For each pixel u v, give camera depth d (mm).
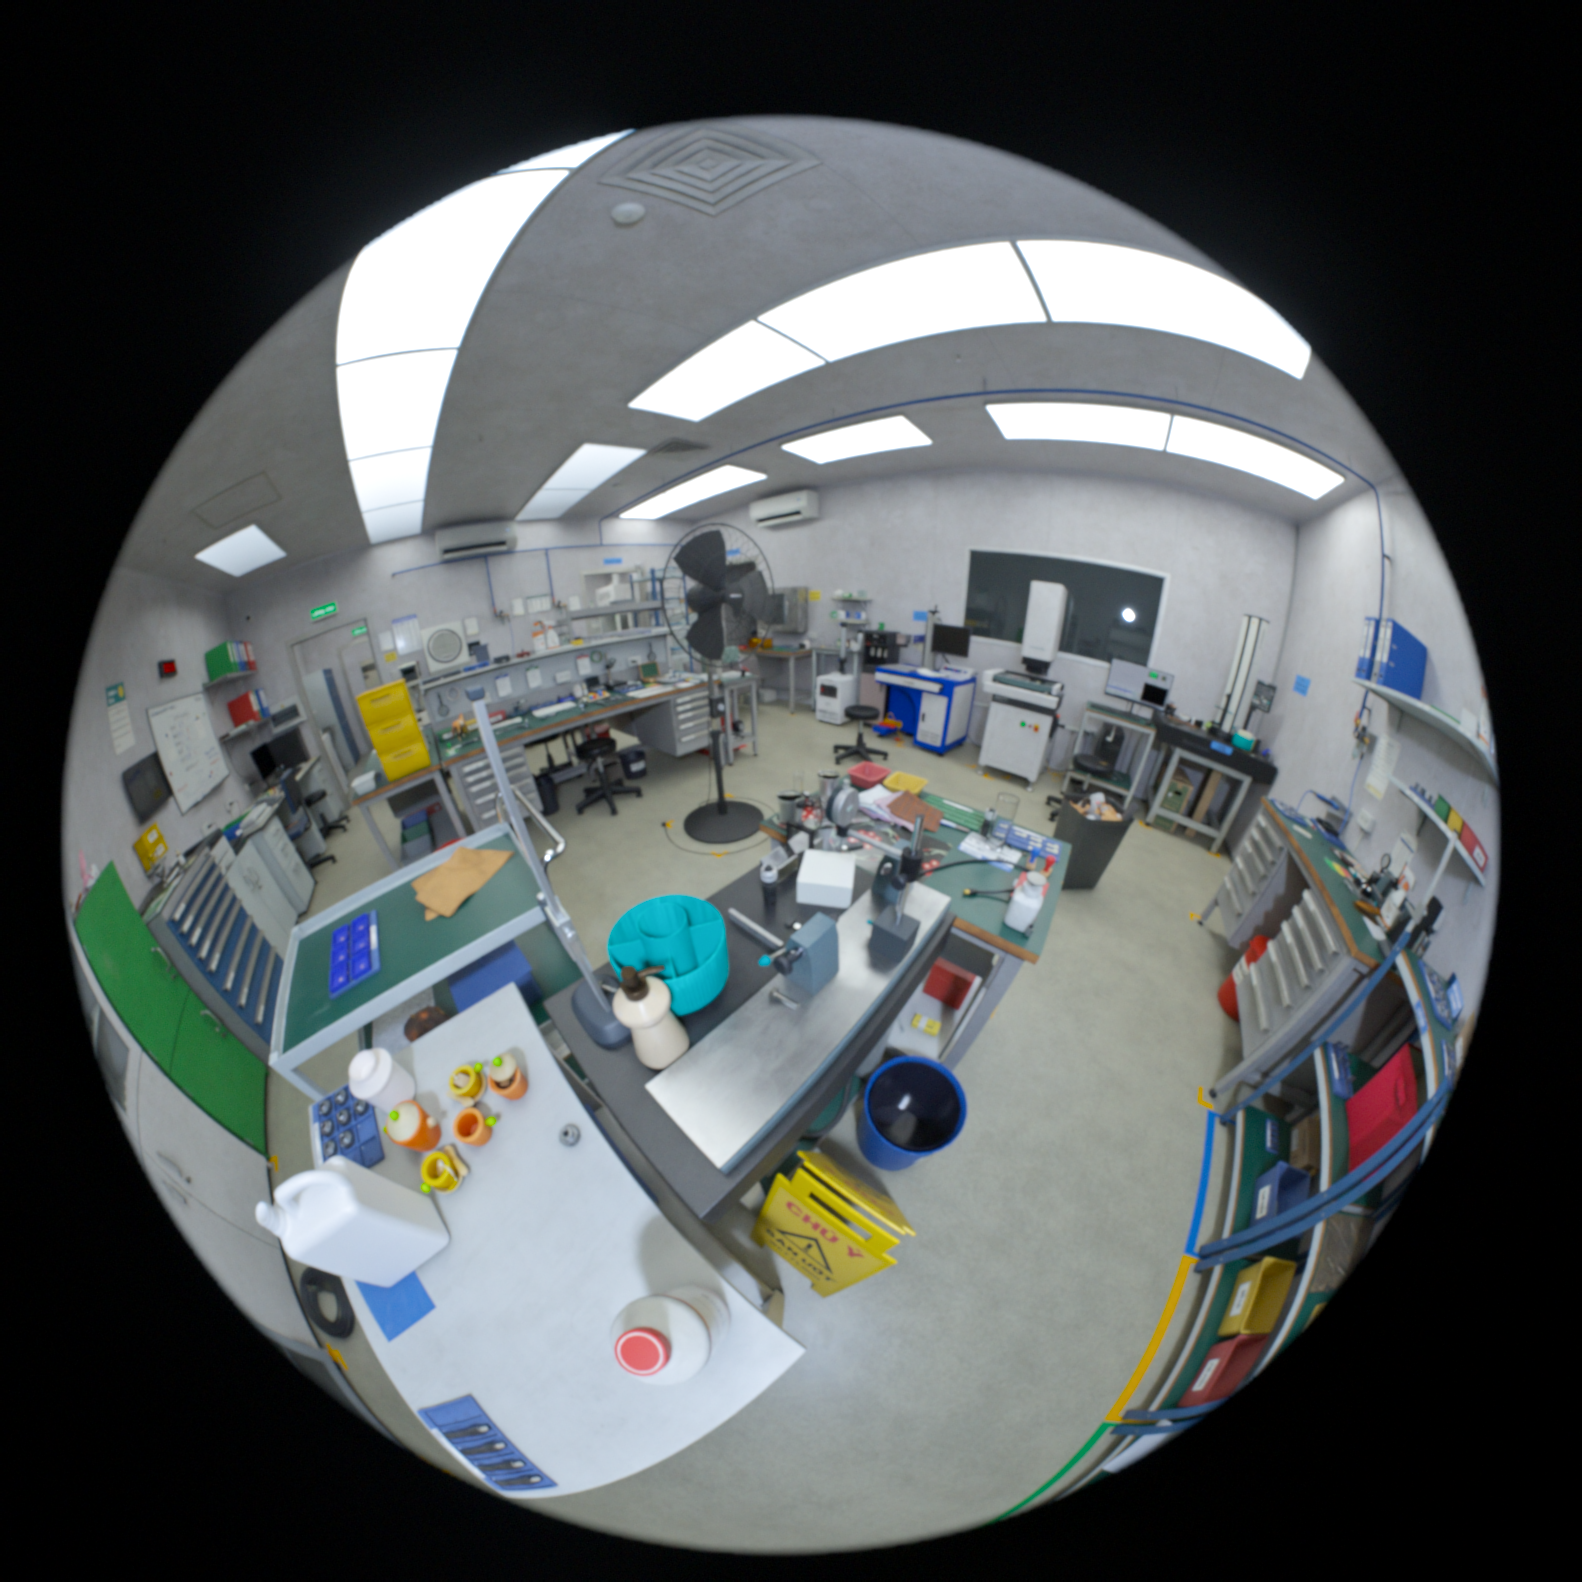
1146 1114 875
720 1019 521
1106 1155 807
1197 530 1630
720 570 1618
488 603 3651
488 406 1165
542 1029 809
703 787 3110
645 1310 175
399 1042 710
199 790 991
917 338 997
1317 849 764
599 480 2827
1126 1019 1218
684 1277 294
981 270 433
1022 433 1714
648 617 5381
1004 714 2910
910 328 907
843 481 3481
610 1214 352
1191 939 1502
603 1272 285
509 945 900
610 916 1871
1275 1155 446
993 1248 668
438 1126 392
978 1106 1053
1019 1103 1035
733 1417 321
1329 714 955
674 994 470
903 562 3595
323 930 627
